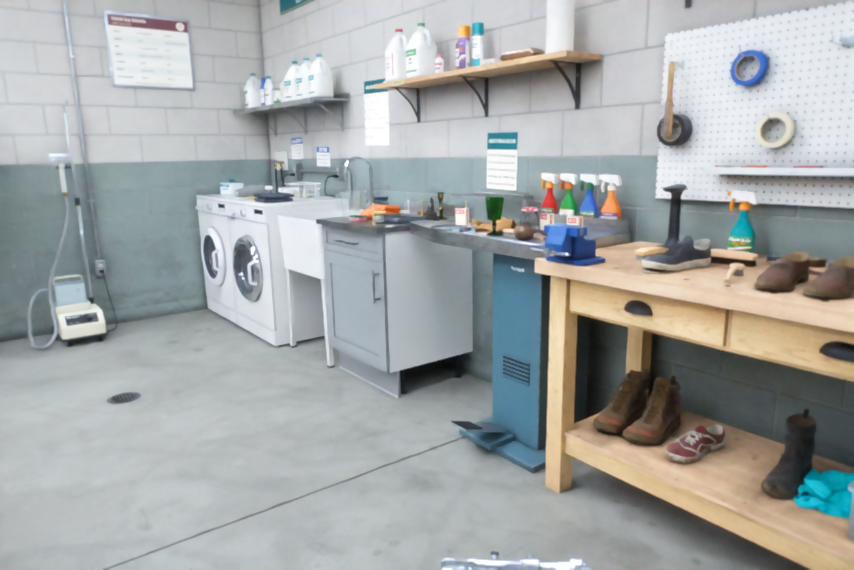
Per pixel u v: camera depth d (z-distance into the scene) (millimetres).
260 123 5250
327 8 4237
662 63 2355
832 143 1920
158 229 4900
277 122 5133
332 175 4324
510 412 2684
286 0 4681
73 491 2399
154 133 4769
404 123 3729
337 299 3506
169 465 2587
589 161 2689
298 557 1980
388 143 3886
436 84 3371
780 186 2059
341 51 4173
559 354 2211
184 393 3371
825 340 1518
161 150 4819
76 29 4358
